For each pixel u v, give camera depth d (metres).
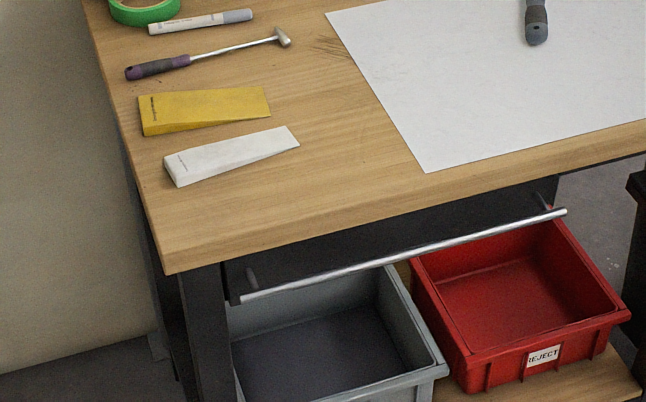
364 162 1.096
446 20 1.290
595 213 2.237
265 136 1.124
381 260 1.118
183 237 1.019
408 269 1.860
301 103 1.173
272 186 1.071
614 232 2.194
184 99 1.163
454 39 1.259
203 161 1.082
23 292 1.817
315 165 1.094
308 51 1.248
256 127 1.143
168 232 1.024
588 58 1.225
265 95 1.186
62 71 1.525
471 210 1.178
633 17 1.287
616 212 2.238
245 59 1.239
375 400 1.565
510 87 1.186
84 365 1.960
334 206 1.047
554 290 1.810
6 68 1.489
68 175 1.667
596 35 1.260
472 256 1.812
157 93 1.168
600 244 2.169
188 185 1.075
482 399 1.649
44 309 1.865
